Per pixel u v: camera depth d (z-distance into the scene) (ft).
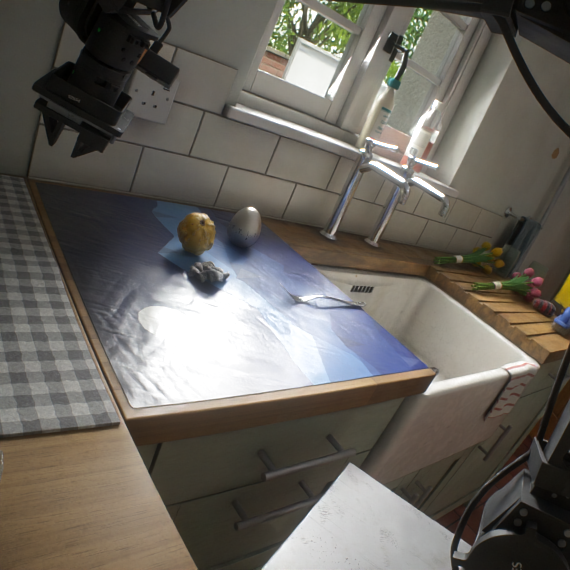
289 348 2.066
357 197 4.254
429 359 4.514
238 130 3.208
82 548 0.925
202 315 2.015
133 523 1.033
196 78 2.827
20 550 0.862
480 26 4.506
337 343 2.294
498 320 4.082
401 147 4.914
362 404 2.117
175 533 1.056
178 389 1.529
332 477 2.584
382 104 3.976
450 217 5.314
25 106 2.375
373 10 3.776
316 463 2.020
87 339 1.560
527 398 4.425
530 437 8.793
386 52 4.009
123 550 0.962
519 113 5.060
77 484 1.059
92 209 2.533
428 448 3.050
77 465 1.107
